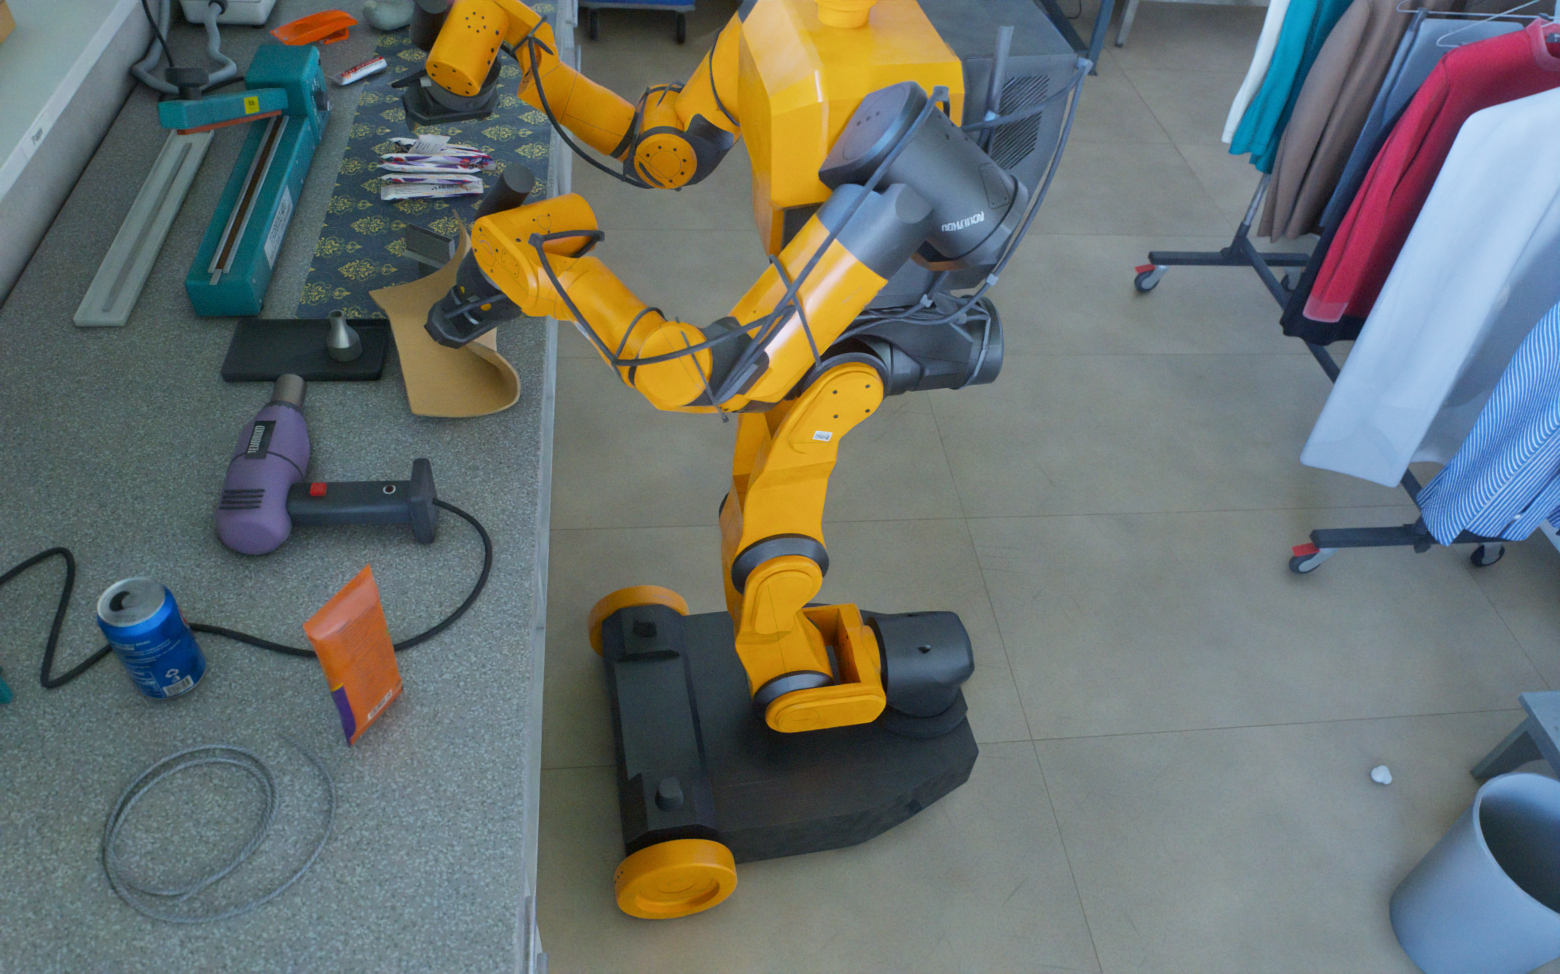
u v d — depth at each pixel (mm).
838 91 1004
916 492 2624
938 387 1410
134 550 1170
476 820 995
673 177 1379
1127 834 2053
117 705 1042
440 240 1498
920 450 2726
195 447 1280
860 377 1316
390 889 945
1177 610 2441
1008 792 2093
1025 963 1869
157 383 1348
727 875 1785
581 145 3586
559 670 2194
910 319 1263
